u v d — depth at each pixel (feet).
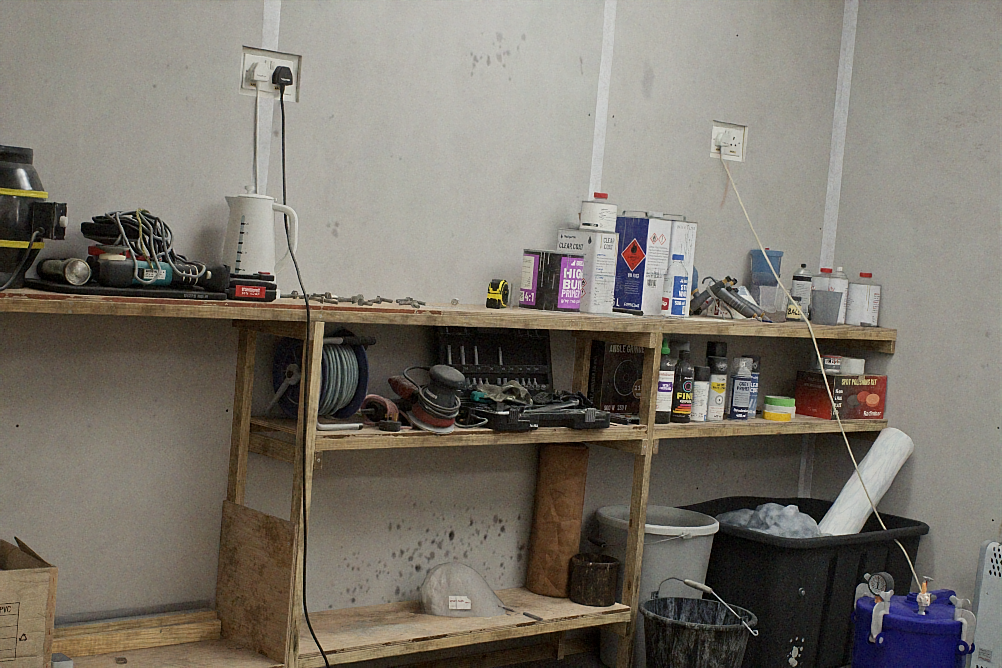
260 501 13.235
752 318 16.660
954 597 13.657
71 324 11.900
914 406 17.316
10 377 11.613
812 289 17.877
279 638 12.318
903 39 17.521
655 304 15.335
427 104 14.010
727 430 15.658
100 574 12.285
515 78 14.688
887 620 13.588
